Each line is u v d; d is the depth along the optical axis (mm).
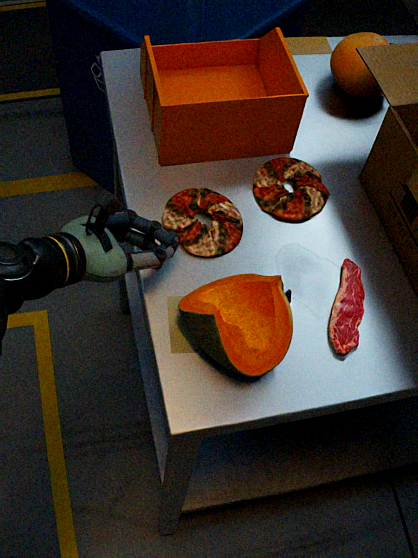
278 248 918
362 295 877
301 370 824
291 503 1590
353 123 1060
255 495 1376
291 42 1156
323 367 829
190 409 787
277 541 1538
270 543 1534
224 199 948
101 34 1490
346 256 920
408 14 2679
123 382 1727
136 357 1767
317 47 1155
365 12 2652
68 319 1810
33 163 2088
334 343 837
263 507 1581
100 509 1548
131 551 1501
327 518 1575
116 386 1719
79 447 1625
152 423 1444
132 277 1635
